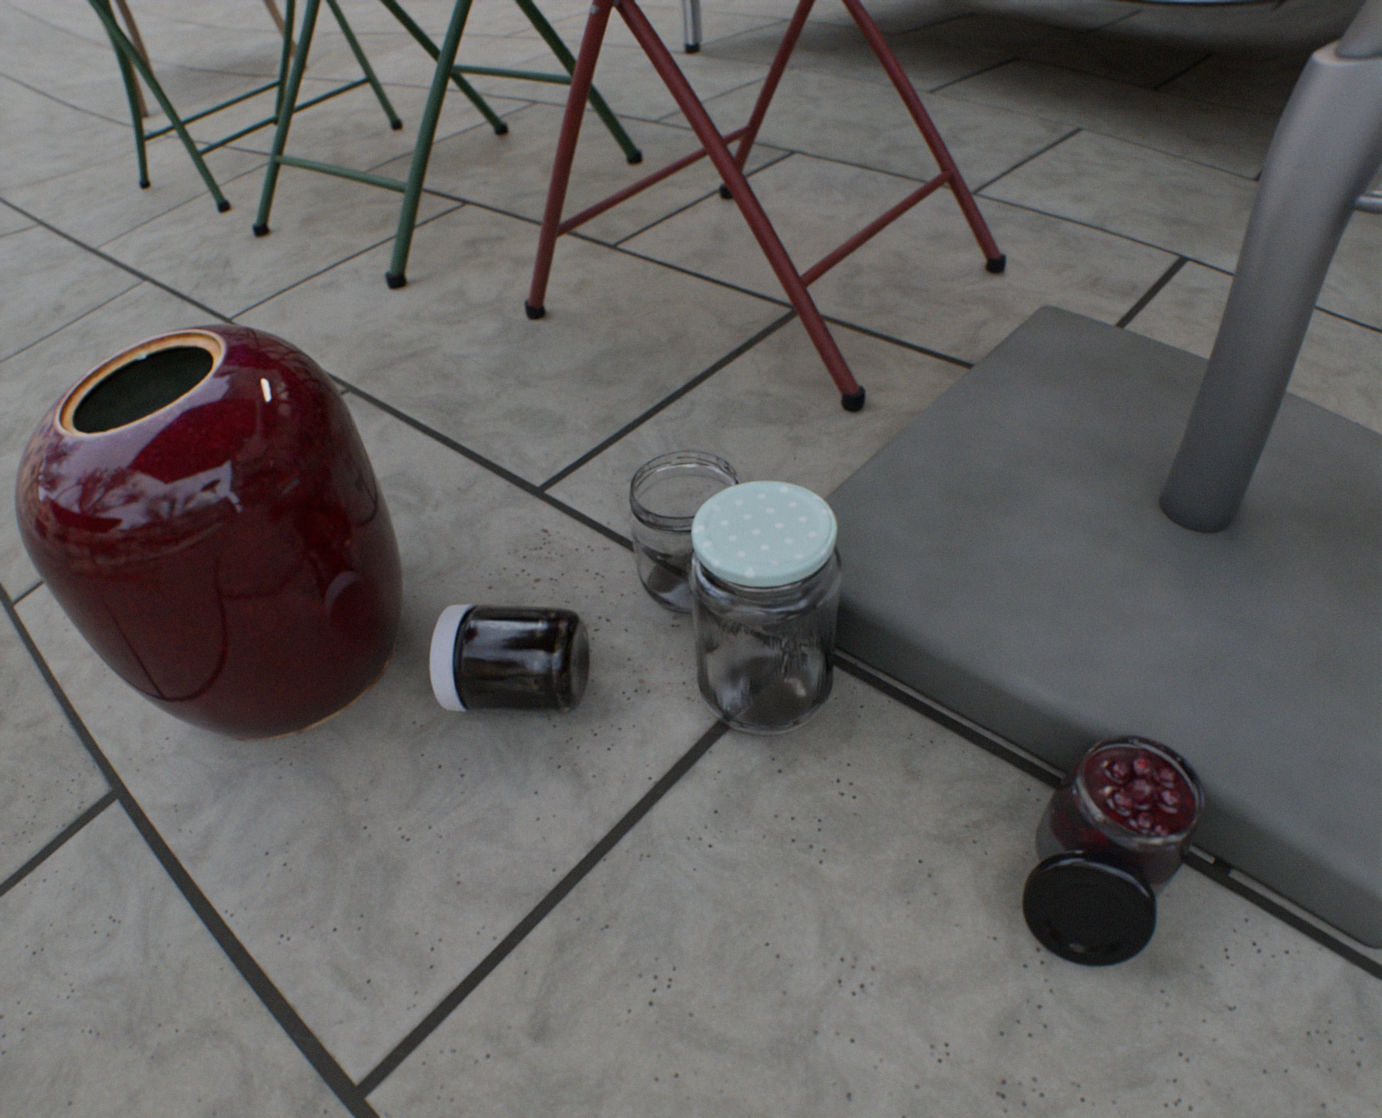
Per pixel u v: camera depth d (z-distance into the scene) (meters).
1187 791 0.450
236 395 0.467
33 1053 0.461
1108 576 0.578
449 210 1.251
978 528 0.618
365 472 0.551
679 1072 0.446
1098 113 1.427
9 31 2.765
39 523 0.441
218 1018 0.477
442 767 0.584
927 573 0.591
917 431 0.701
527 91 1.659
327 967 0.495
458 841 0.545
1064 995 0.458
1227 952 0.463
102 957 0.503
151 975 0.495
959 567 0.593
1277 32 1.807
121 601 0.460
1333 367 0.852
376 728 0.610
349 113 1.706
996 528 0.617
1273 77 1.592
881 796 0.546
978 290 0.977
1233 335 0.504
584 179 1.287
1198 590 0.564
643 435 0.831
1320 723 0.487
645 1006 0.469
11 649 0.694
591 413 0.864
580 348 0.950
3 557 0.783
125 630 0.477
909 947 0.481
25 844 0.560
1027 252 1.037
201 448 0.448
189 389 0.592
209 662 0.505
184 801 0.578
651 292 1.027
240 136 1.363
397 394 0.910
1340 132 0.398
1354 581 0.561
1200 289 0.967
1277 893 0.476
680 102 0.730
